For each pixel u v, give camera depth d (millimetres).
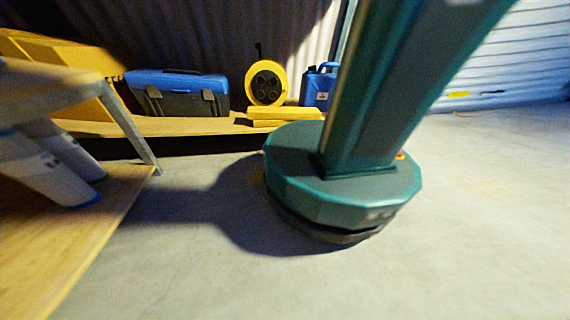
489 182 870
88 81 473
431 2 243
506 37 1388
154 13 889
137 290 430
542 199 802
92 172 587
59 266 416
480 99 1748
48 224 491
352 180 440
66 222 495
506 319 457
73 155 542
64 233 472
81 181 517
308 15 1021
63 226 486
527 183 883
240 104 1062
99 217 507
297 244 536
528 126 1465
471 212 707
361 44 275
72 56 622
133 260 479
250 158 895
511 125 1480
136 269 463
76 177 506
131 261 477
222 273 460
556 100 1928
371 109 331
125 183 613
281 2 950
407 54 277
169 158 846
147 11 873
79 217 506
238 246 518
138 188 598
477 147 1159
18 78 382
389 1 238
